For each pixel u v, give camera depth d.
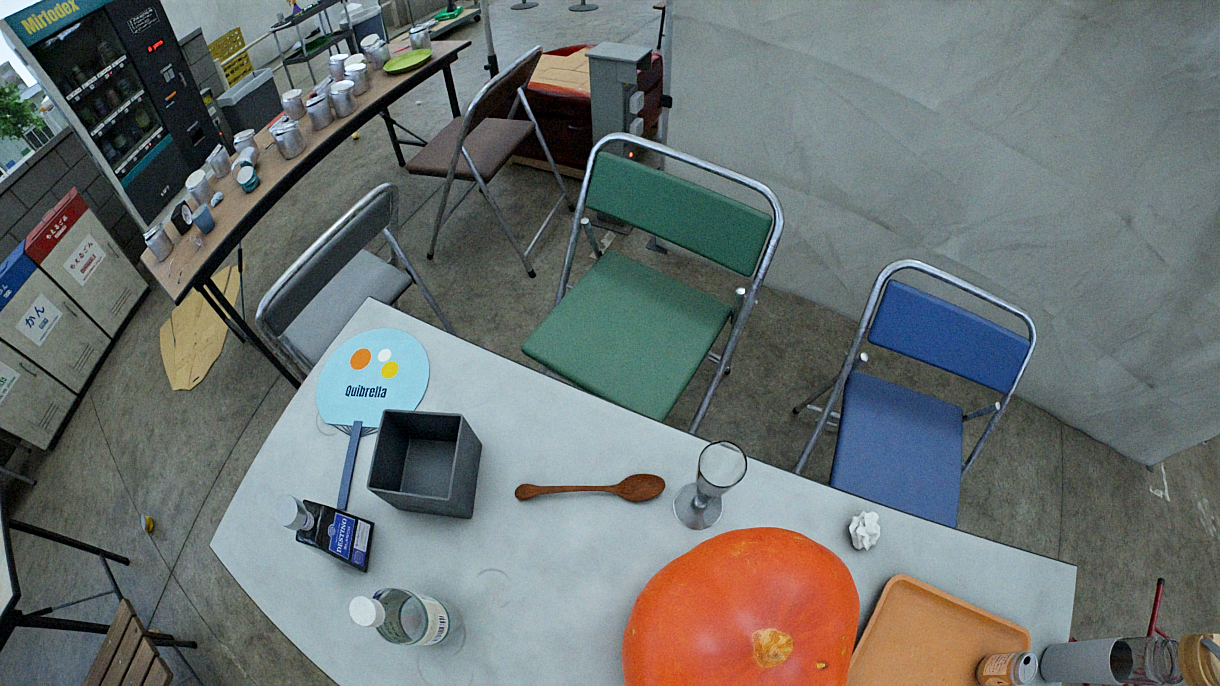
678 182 0.937
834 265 1.479
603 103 1.443
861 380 0.983
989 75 0.690
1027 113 0.696
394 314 0.797
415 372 0.726
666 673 0.326
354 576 0.541
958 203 1.032
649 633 0.356
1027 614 0.422
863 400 0.954
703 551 0.427
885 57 0.838
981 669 0.378
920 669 0.421
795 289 1.657
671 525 0.590
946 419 0.910
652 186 0.967
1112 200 0.644
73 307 1.307
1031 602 0.431
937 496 0.810
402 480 0.623
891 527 0.558
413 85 1.477
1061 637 0.375
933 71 0.785
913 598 0.487
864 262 1.396
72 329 1.323
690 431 1.153
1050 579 0.443
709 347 1.053
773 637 0.332
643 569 0.558
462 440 0.573
